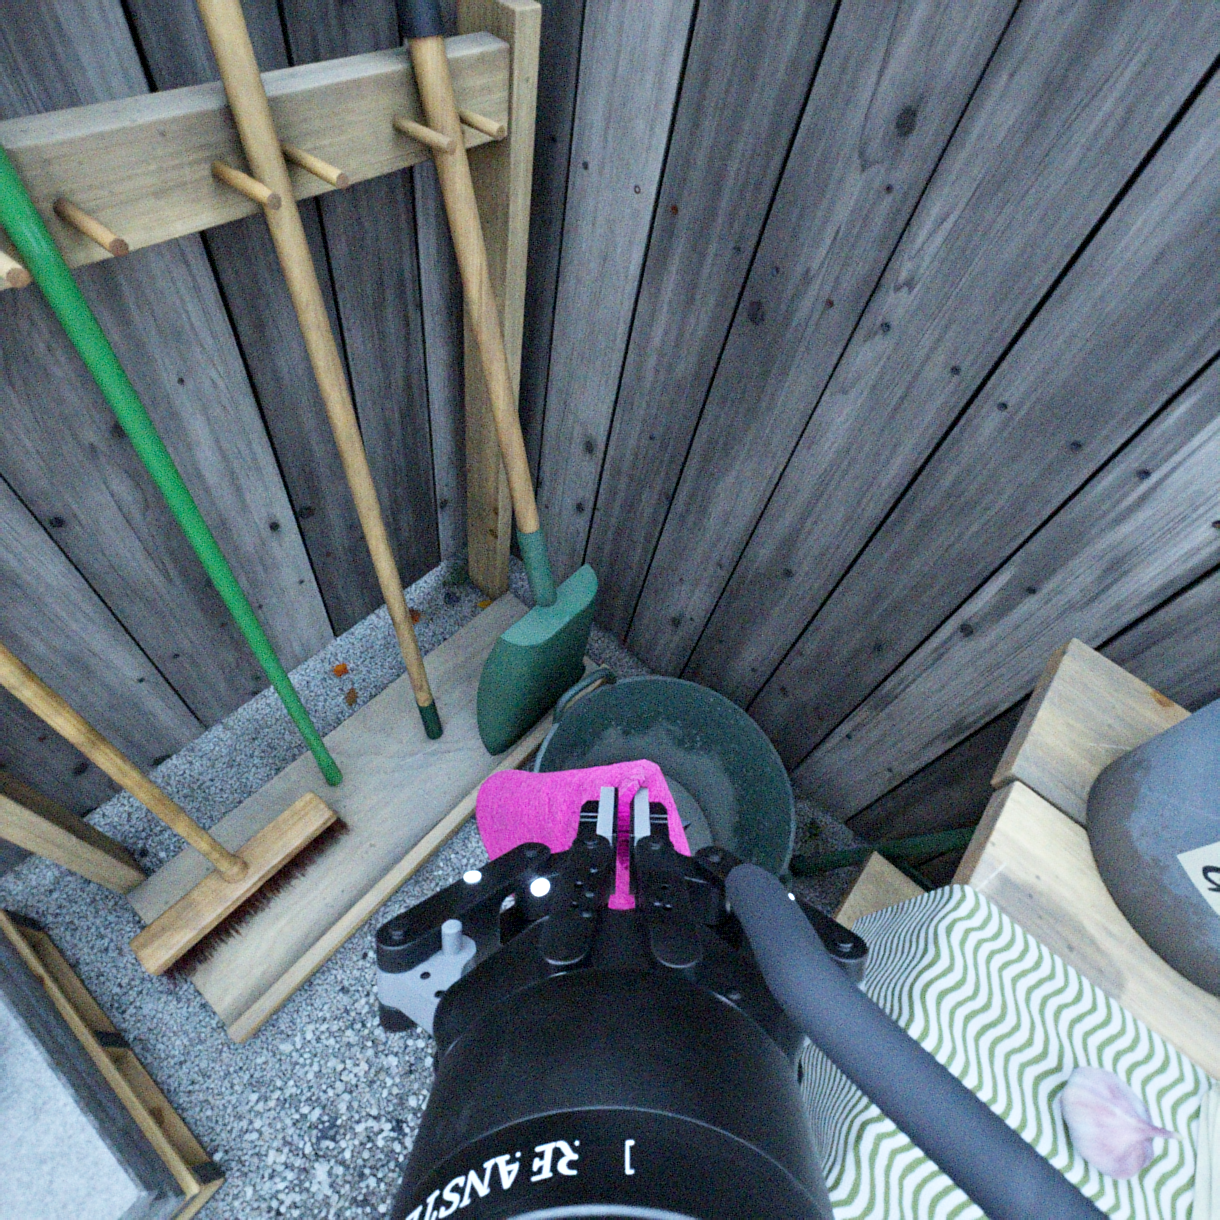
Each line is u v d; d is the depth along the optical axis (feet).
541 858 0.687
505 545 4.692
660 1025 0.384
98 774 3.628
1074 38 1.727
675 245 2.790
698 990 0.420
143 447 2.076
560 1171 0.304
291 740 4.352
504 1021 0.406
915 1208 1.423
